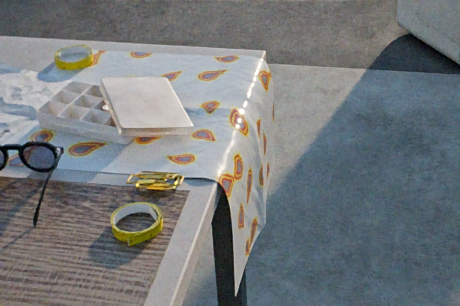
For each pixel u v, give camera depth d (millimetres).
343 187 2494
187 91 1406
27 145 1191
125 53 1520
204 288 2140
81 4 3581
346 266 2207
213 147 1260
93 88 1368
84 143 1277
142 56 1510
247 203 1336
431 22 3115
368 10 3519
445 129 2755
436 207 2413
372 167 2579
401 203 2429
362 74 3064
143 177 1205
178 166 1223
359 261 2223
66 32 3359
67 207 1144
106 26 3402
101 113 1300
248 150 1327
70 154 1252
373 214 2388
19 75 1454
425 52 3205
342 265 2210
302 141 2699
